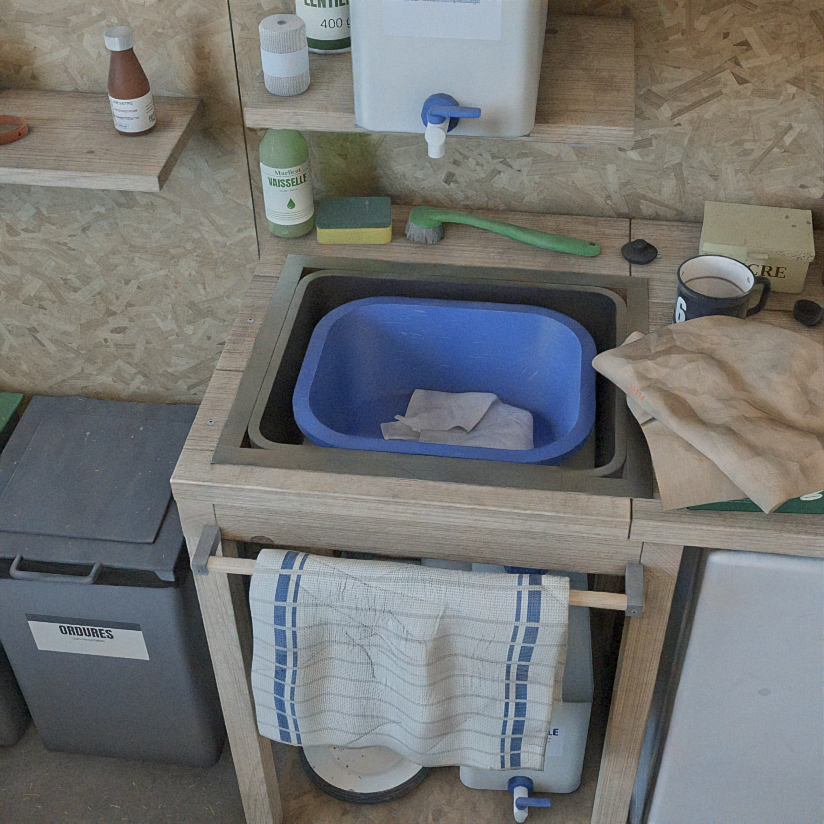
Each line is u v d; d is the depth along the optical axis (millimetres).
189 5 1437
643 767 1657
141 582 1597
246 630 1405
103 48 1490
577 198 1544
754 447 1091
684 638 1335
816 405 1154
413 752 1337
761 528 1134
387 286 1457
